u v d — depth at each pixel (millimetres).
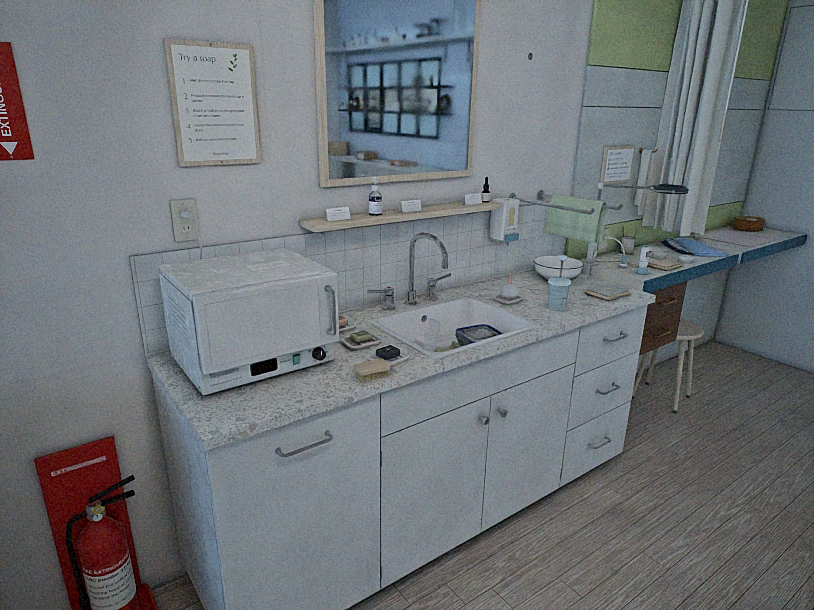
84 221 1475
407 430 1668
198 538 1582
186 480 1562
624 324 2239
